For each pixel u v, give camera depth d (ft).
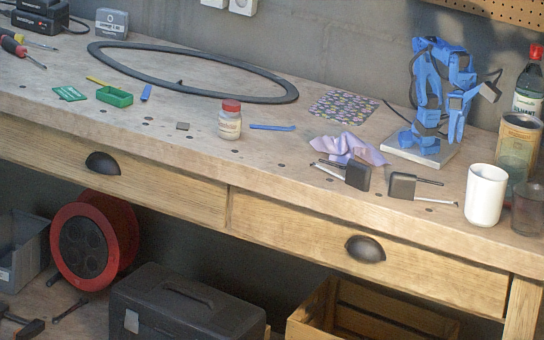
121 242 11.207
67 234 11.089
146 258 11.842
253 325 10.122
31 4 10.807
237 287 11.520
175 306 10.148
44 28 10.765
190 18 10.993
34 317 10.869
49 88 9.570
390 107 10.271
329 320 10.863
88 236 11.018
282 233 8.948
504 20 9.797
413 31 10.208
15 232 11.869
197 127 9.251
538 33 9.792
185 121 9.330
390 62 10.358
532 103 9.517
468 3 9.879
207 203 9.132
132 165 9.307
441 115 9.343
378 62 10.400
